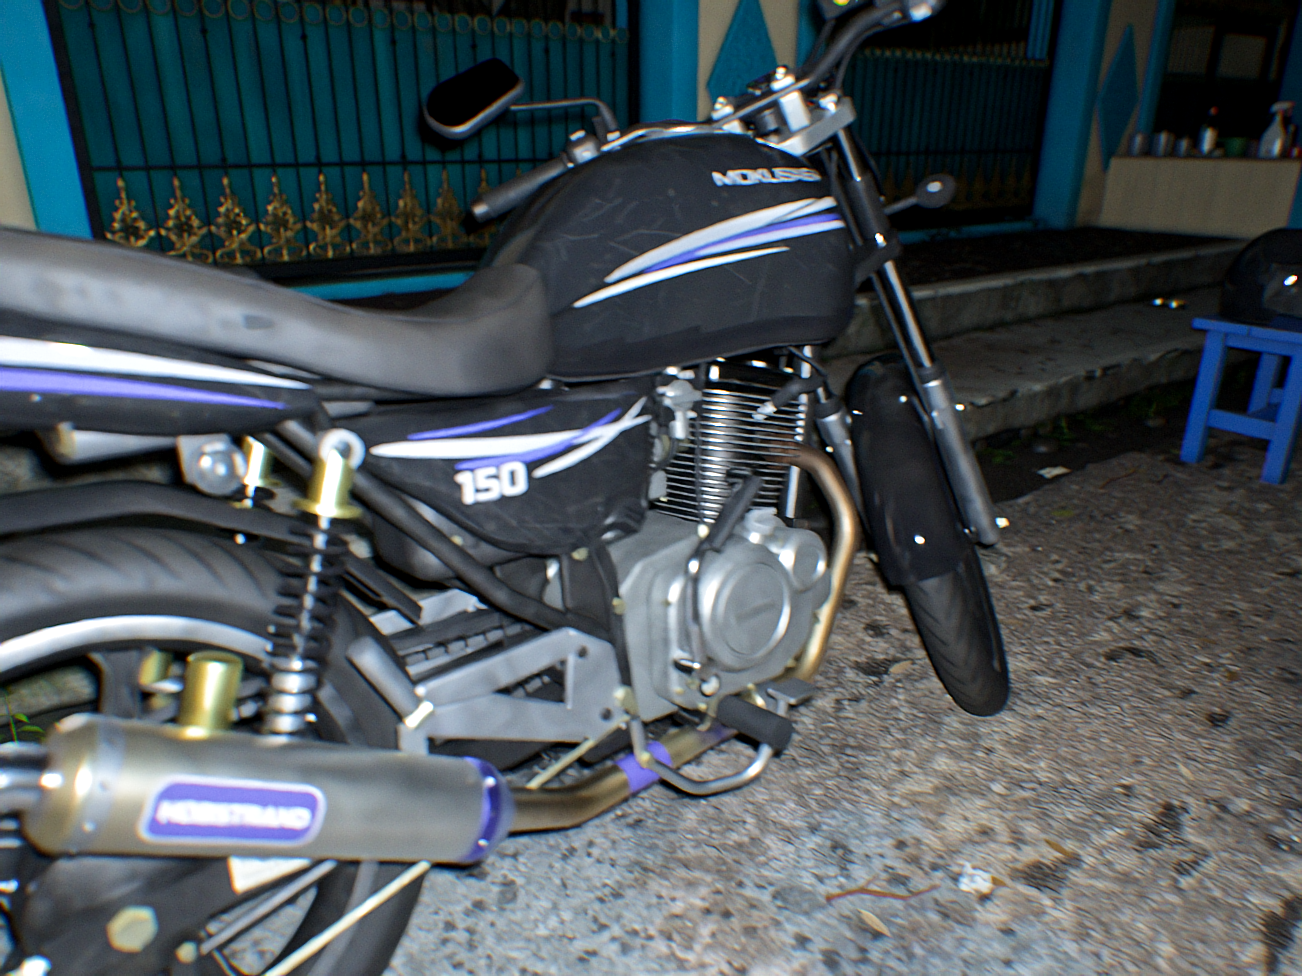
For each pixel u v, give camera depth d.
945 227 5.030
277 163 3.049
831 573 1.244
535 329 0.923
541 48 3.470
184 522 1.846
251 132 2.985
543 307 0.939
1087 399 3.055
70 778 0.613
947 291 3.424
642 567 1.078
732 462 1.187
